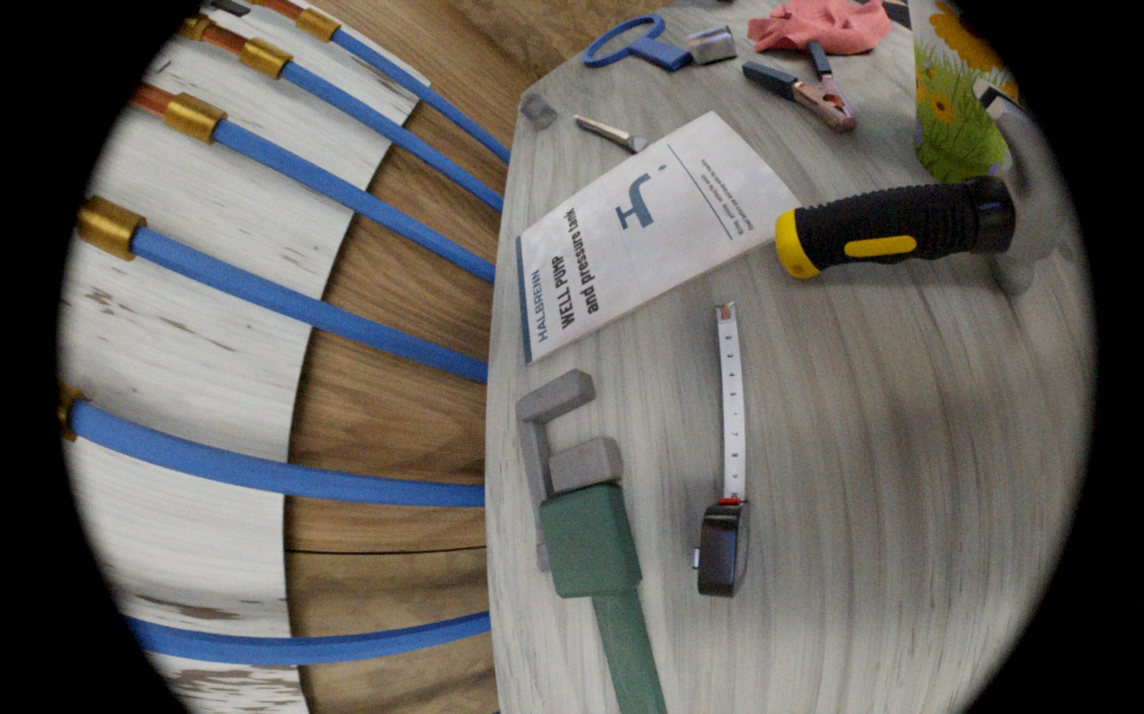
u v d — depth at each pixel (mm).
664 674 128
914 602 72
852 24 115
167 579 75
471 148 496
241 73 149
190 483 118
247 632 109
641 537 165
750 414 151
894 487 98
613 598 146
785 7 160
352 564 218
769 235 162
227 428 155
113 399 74
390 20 363
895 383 109
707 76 228
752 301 165
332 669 156
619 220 235
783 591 114
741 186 180
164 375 116
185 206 130
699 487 156
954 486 78
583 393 196
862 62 132
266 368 192
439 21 488
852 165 138
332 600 189
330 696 140
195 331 142
